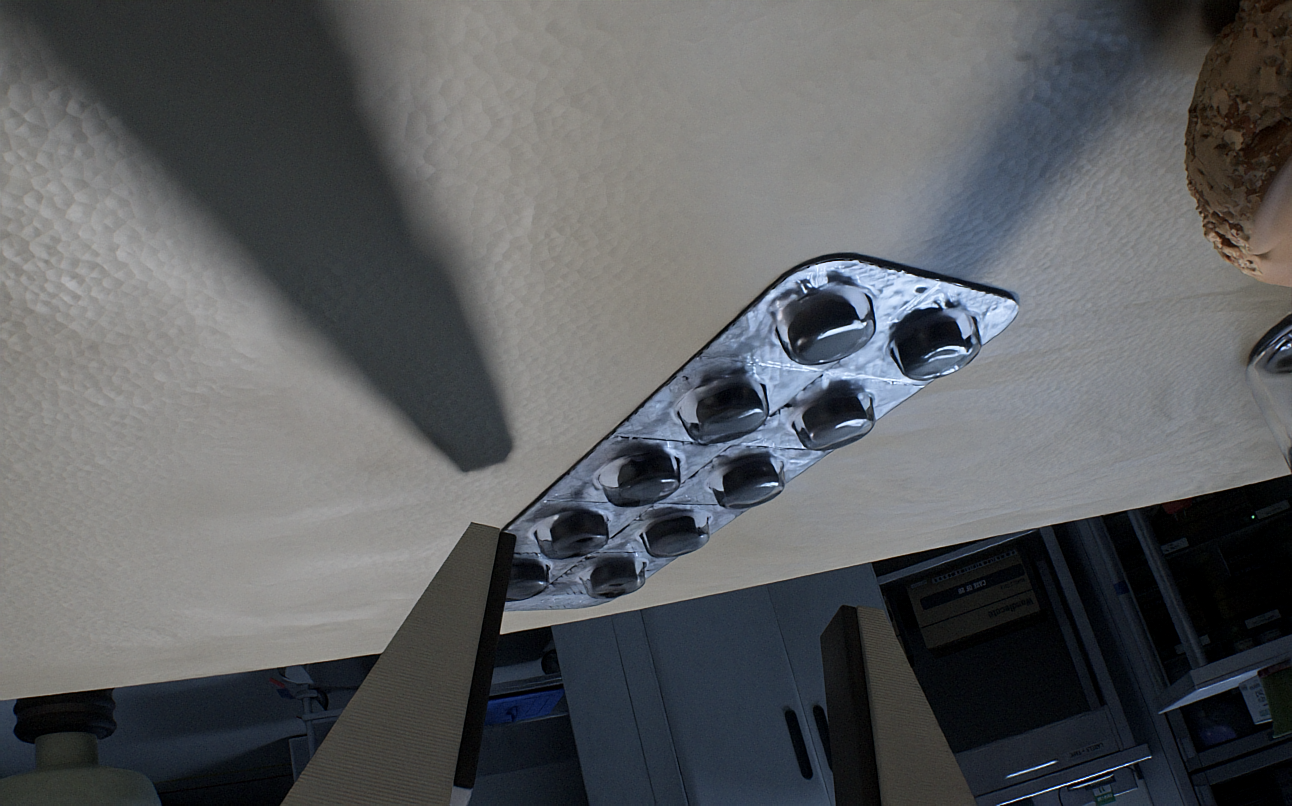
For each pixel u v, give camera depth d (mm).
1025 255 98
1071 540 2891
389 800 84
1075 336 119
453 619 101
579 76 64
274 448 99
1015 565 2956
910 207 86
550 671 3685
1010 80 73
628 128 69
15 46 51
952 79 72
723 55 65
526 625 175
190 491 103
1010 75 73
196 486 102
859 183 81
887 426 131
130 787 227
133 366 81
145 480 99
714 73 66
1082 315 114
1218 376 146
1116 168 87
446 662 96
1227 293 118
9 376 77
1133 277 108
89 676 151
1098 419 149
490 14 58
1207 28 72
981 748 2740
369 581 139
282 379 88
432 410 99
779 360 105
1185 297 116
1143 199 93
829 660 117
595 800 2332
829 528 165
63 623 128
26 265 66
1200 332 128
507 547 111
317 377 89
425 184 70
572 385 101
